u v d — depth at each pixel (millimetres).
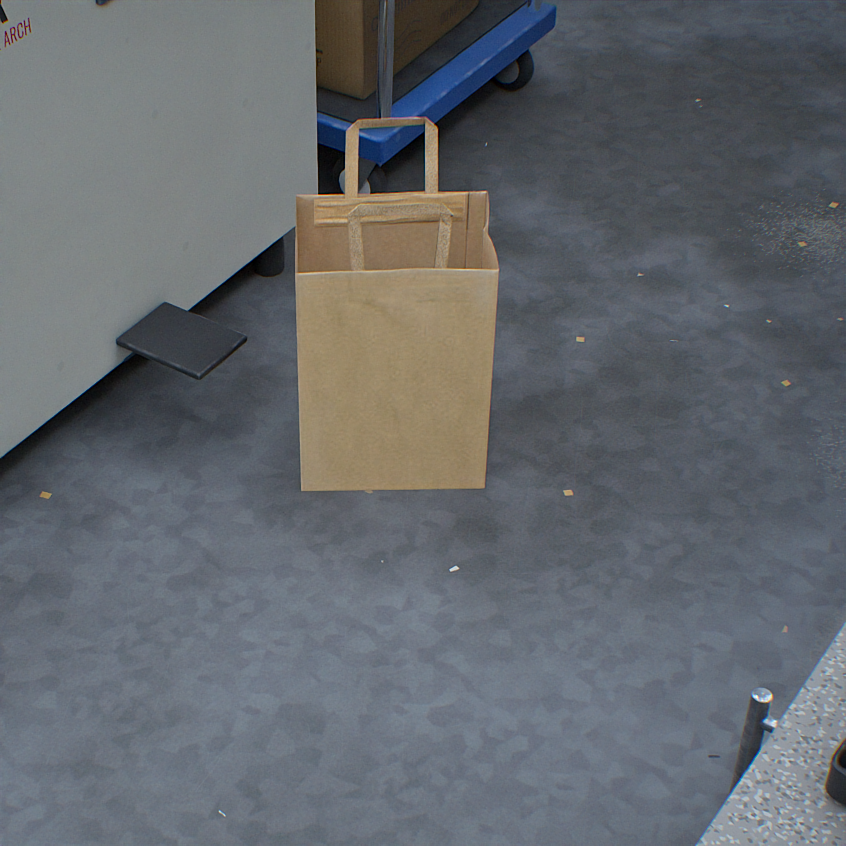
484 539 2312
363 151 2796
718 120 3100
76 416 2532
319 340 2225
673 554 2280
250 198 2563
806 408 2494
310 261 2360
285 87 2527
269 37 2446
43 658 2176
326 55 2839
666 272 2756
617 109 3140
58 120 2141
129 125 2260
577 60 3280
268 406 2536
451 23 3014
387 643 2177
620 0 3458
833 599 2210
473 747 2048
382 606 2225
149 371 2607
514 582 2250
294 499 2383
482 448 2340
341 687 2125
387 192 2957
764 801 840
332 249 2347
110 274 2350
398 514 2354
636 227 2854
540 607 2215
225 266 2577
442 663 2149
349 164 2264
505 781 2009
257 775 2027
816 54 3269
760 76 3214
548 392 2540
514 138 3076
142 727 2087
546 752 2039
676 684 2111
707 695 2097
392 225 2321
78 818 1988
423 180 2982
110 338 2406
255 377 2588
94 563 2301
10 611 2239
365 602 2232
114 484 2418
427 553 2295
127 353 2454
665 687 2108
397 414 2304
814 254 2781
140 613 2229
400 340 2226
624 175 2974
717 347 2607
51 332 2291
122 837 1966
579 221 2873
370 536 2323
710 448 2436
